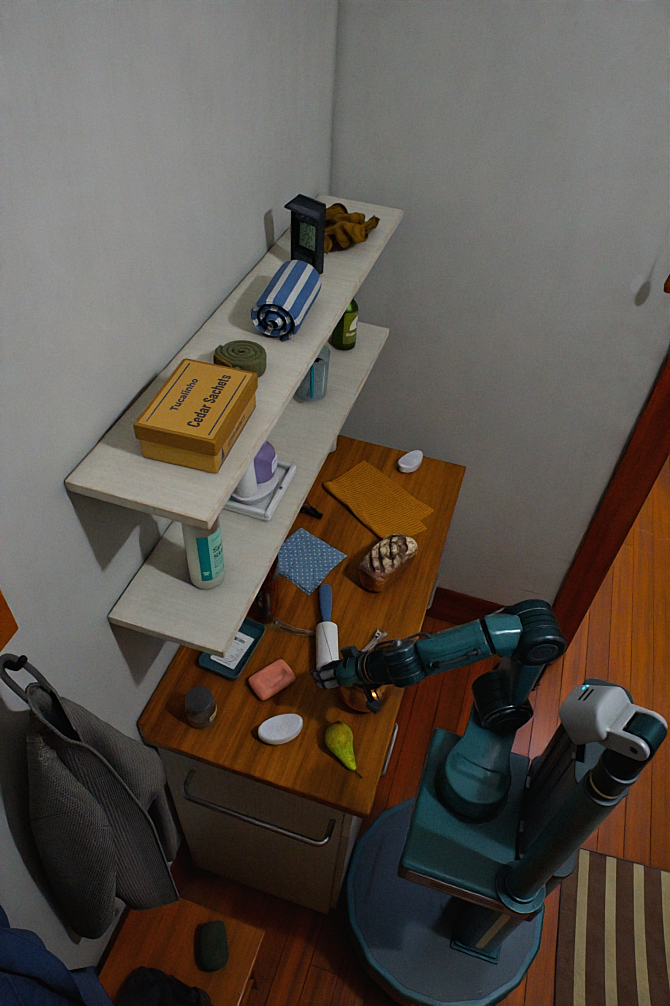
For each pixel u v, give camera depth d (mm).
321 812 1432
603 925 1975
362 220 1454
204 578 1163
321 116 1518
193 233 1095
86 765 914
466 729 1349
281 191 1407
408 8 1400
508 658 1242
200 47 966
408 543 1702
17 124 678
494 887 1220
